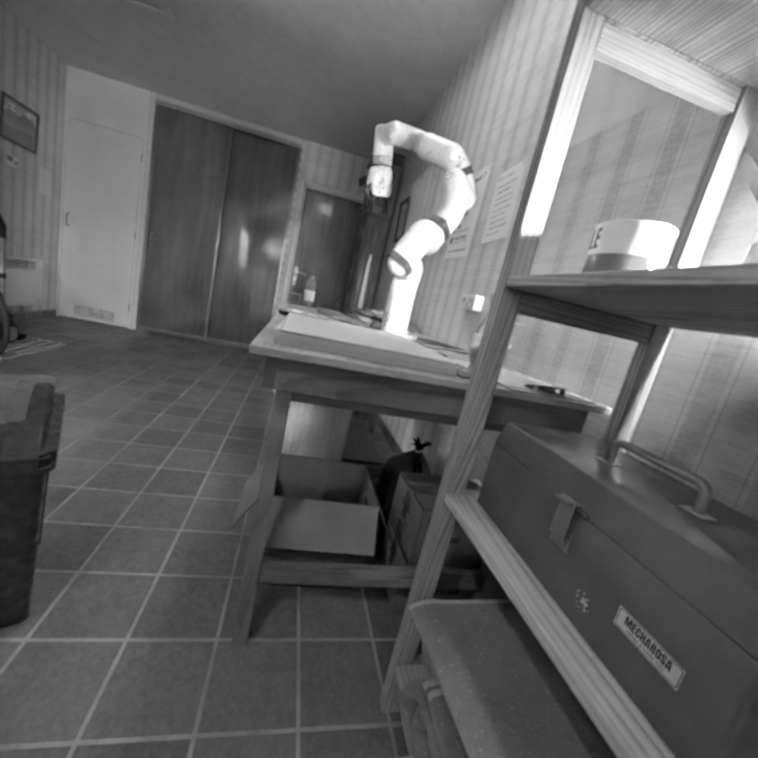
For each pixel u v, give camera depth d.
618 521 0.406
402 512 1.135
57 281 3.923
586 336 0.958
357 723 0.778
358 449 1.914
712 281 0.309
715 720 0.290
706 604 0.311
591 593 0.418
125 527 1.183
